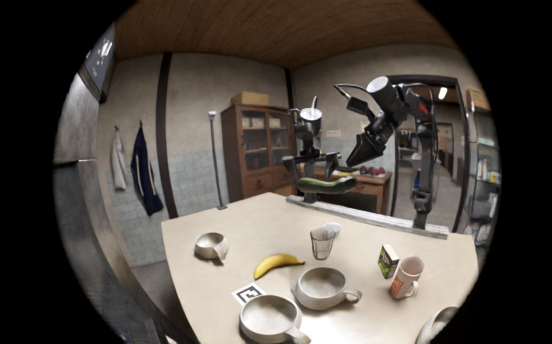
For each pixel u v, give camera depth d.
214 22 0.955
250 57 1.916
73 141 0.094
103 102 0.787
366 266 0.393
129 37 0.516
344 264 0.429
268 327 0.235
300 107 2.588
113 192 1.053
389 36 0.983
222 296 0.334
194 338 0.576
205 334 0.197
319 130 0.478
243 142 1.609
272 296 0.296
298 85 2.504
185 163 1.638
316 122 0.446
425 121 0.375
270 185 1.935
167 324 0.314
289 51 1.812
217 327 0.227
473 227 0.590
